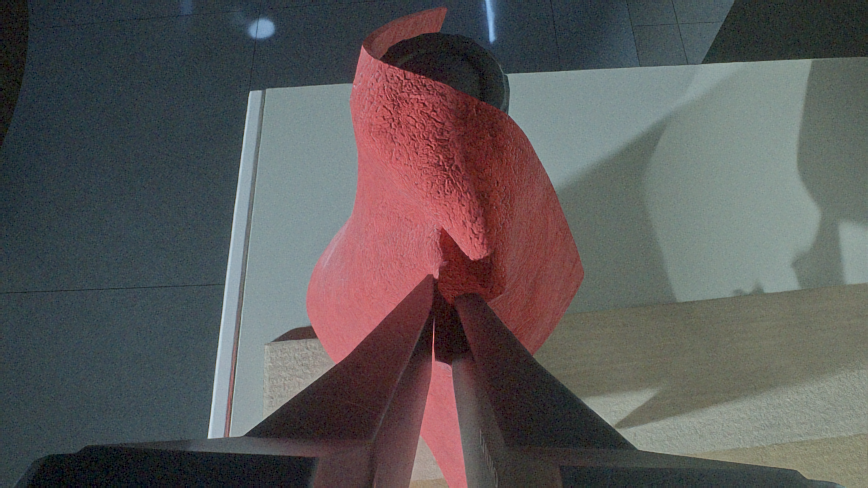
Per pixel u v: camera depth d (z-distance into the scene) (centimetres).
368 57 11.7
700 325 31.0
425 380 11.1
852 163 34.4
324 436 7.2
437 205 11.5
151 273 130.5
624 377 30.2
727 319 31.0
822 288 31.3
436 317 11.5
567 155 35.8
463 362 10.2
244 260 34.4
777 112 36.1
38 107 151.0
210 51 154.4
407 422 9.5
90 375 122.2
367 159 12.9
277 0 160.0
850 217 33.1
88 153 144.3
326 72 149.2
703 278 32.3
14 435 118.2
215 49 154.6
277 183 36.3
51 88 153.2
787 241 32.8
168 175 140.2
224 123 145.1
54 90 152.9
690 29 147.6
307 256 34.2
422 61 12.3
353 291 16.5
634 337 30.9
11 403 120.8
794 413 28.9
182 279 129.5
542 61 146.4
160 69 153.2
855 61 37.2
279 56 152.2
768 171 34.5
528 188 12.8
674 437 28.9
